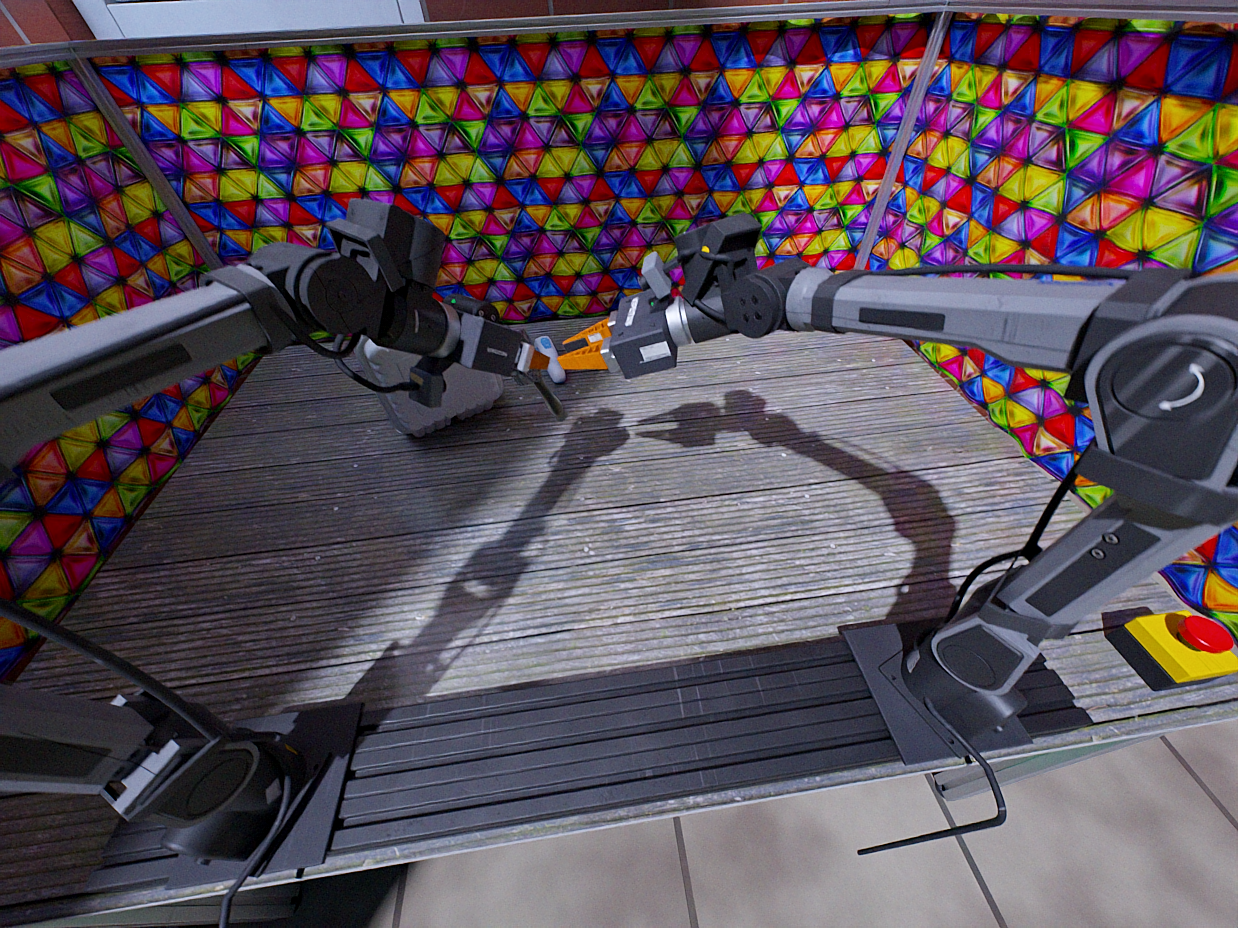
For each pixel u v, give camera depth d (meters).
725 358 1.043
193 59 0.776
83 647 0.248
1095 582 0.307
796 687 0.513
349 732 0.491
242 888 0.443
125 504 0.762
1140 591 0.620
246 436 0.909
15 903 0.439
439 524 0.740
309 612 0.640
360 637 0.612
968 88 0.836
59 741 0.276
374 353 0.693
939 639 0.417
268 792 0.417
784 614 0.615
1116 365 0.238
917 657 0.479
